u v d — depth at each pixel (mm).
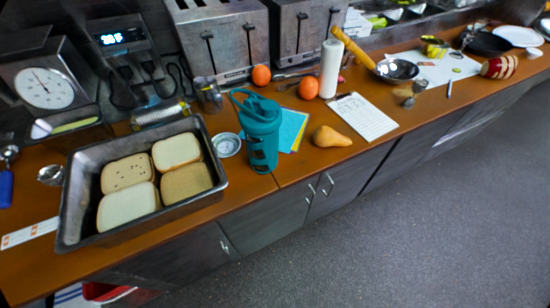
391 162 1025
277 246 1293
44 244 471
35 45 589
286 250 1280
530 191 1544
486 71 862
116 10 801
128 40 740
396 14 1144
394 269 1223
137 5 818
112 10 796
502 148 1791
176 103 629
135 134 544
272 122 425
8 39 614
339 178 832
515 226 1386
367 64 760
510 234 1354
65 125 605
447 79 883
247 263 1234
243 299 1127
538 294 1149
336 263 1239
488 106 1088
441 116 751
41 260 452
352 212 1431
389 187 1551
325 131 603
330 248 1289
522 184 1579
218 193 491
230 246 854
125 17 736
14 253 458
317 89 741
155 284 779
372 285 1173
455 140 1357
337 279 1189
